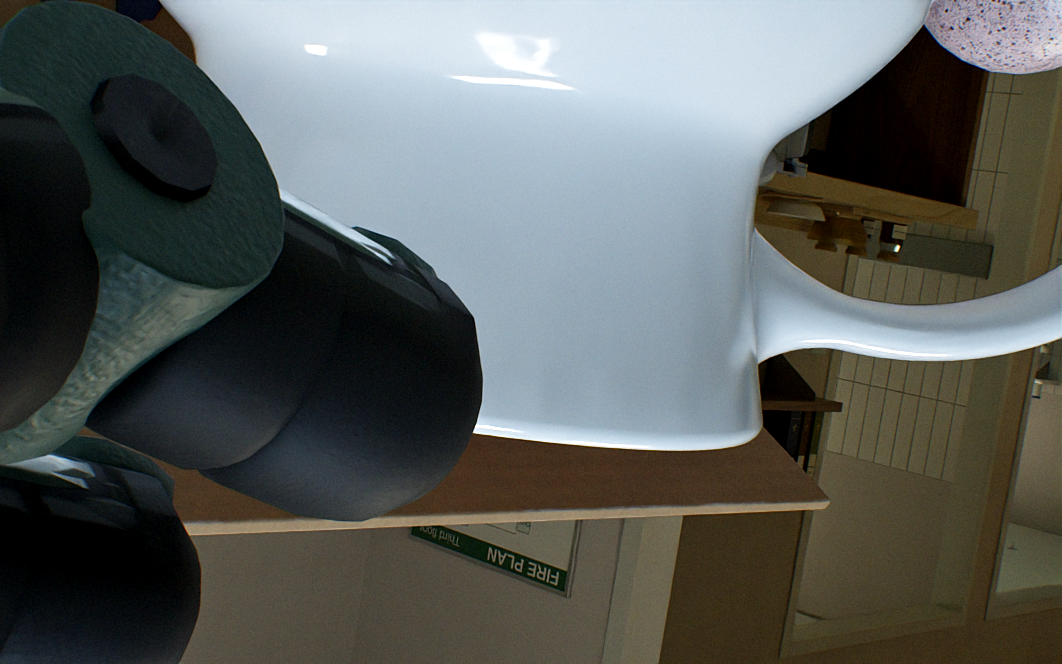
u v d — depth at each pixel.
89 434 0.312
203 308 0.055
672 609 4.170
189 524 0.306
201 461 0.061
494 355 0.156
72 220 0.050
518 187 0.158
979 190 5.530
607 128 0.160
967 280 5.543
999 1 0.459
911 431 5.658
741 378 0.176
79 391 0.057
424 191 0.157
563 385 0.157
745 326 0.178
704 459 0.442
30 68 0.053
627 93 0.158
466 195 0.157
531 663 3.011
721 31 0.154
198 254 0.054
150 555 0.067
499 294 0.157
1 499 0.064
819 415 4.188
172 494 0.074
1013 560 9.857
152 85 0.057
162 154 0.055
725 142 0.170
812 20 0.157
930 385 5.617
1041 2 0.453
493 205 0.157
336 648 3.315
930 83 4.122
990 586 5.523
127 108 0.055
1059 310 0.199
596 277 0.160
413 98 0.158
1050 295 0.201
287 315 0.059
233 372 0.058
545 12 0.149
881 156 4.208
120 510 0.068
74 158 0.051
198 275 0.054
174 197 0.055
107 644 0.066
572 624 2.948
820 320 0.193
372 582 3.319
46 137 0.051
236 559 3.083
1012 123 5.461
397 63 0.157
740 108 0.166
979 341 0.197
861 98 4.258
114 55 0.057
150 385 0.057
